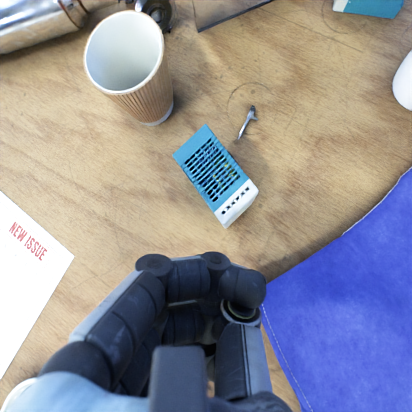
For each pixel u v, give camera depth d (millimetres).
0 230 371
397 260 278
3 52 403
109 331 93
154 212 351
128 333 99
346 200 326
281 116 358
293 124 353
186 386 56
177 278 137
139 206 356
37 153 391
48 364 80
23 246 362
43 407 63
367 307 262
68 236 359
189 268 143
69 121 395
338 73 360
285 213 331
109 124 386
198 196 349
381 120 340
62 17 369
